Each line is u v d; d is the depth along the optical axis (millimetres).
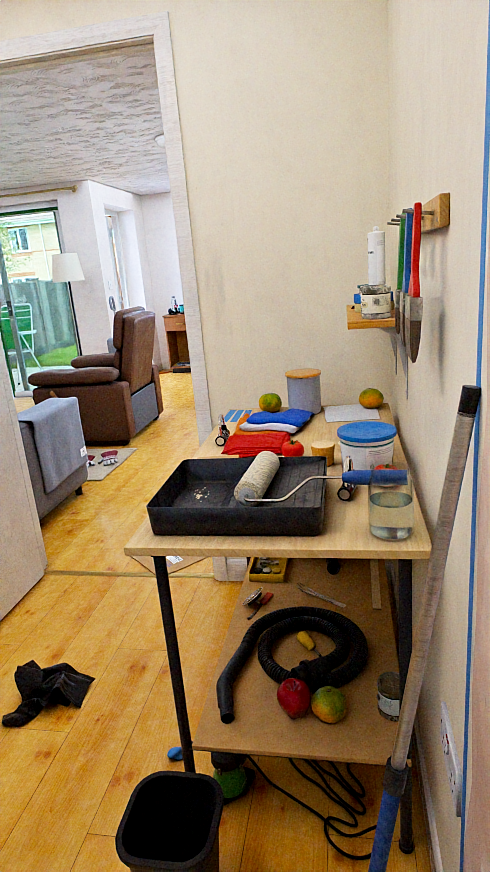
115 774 1448
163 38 1753
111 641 1981
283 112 1768
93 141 4057
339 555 953
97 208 5744
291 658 1441
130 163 4956
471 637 734
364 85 1709
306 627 1531
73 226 5712
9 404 2300
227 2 1706
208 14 1724
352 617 1584
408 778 1140
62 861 1242
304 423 1684
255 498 1053
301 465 1229
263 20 1704
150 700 1690
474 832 720
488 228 582
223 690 1302
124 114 3451
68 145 4111
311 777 1392
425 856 1188
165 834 1152
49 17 1803
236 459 1266
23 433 2723
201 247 1935
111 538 2766
